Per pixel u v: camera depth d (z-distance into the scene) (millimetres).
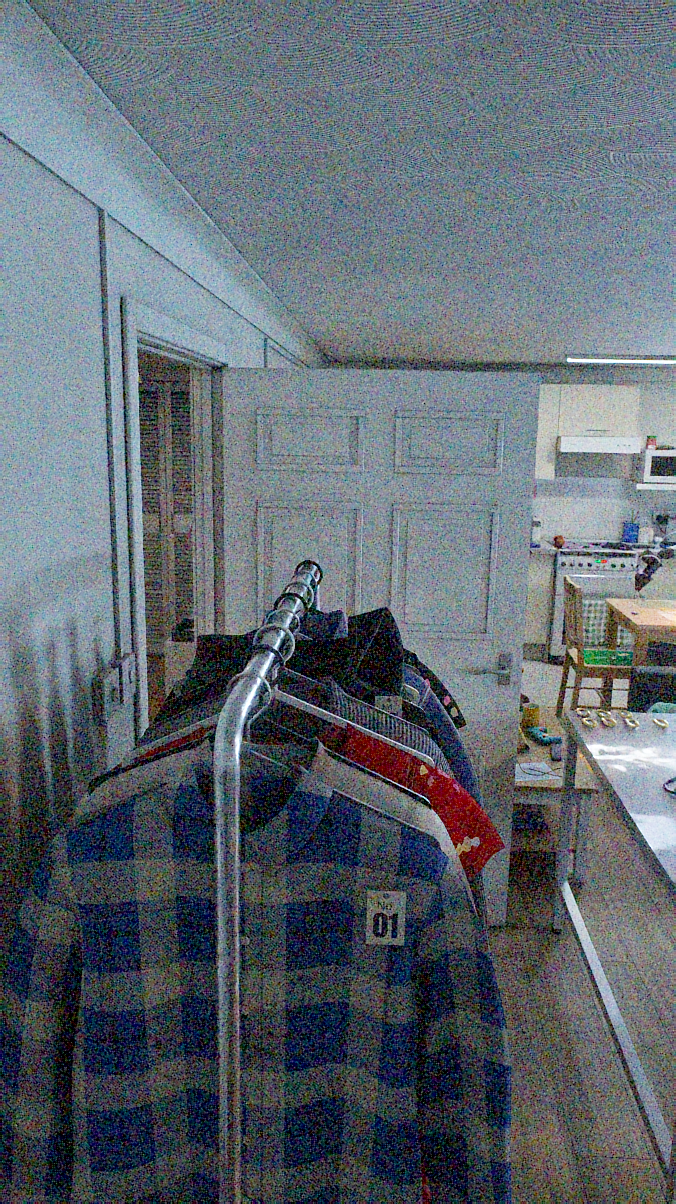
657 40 1043
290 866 888
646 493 6842
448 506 2784
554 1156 2139
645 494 6844
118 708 1645
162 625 6531
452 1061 963
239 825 767
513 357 5899
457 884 903
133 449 1727
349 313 3698
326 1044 943
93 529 1546
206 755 991
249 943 904
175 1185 994
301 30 1034
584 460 6819
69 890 913
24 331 1228
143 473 6307
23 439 1235
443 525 2798
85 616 1517
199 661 1395
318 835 888
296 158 1537
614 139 1404
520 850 3426
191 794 887
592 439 6334
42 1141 966
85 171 1416
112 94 1250
